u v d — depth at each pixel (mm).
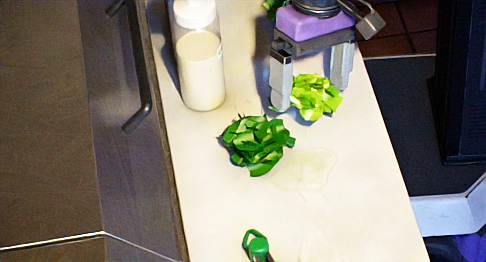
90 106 1564
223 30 1898
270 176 1704
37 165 1503
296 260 1610
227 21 1911
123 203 1488
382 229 1635
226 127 1768
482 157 2586
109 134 1555
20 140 1531
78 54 1625
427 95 2725
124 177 1521
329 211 1659
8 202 1467
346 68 1696
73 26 1661
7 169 1501
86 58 1624
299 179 1698
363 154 1721
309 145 1737
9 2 1700
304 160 1720
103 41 1677
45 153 1515
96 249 1415
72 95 1576
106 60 1653
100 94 1595
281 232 1641
